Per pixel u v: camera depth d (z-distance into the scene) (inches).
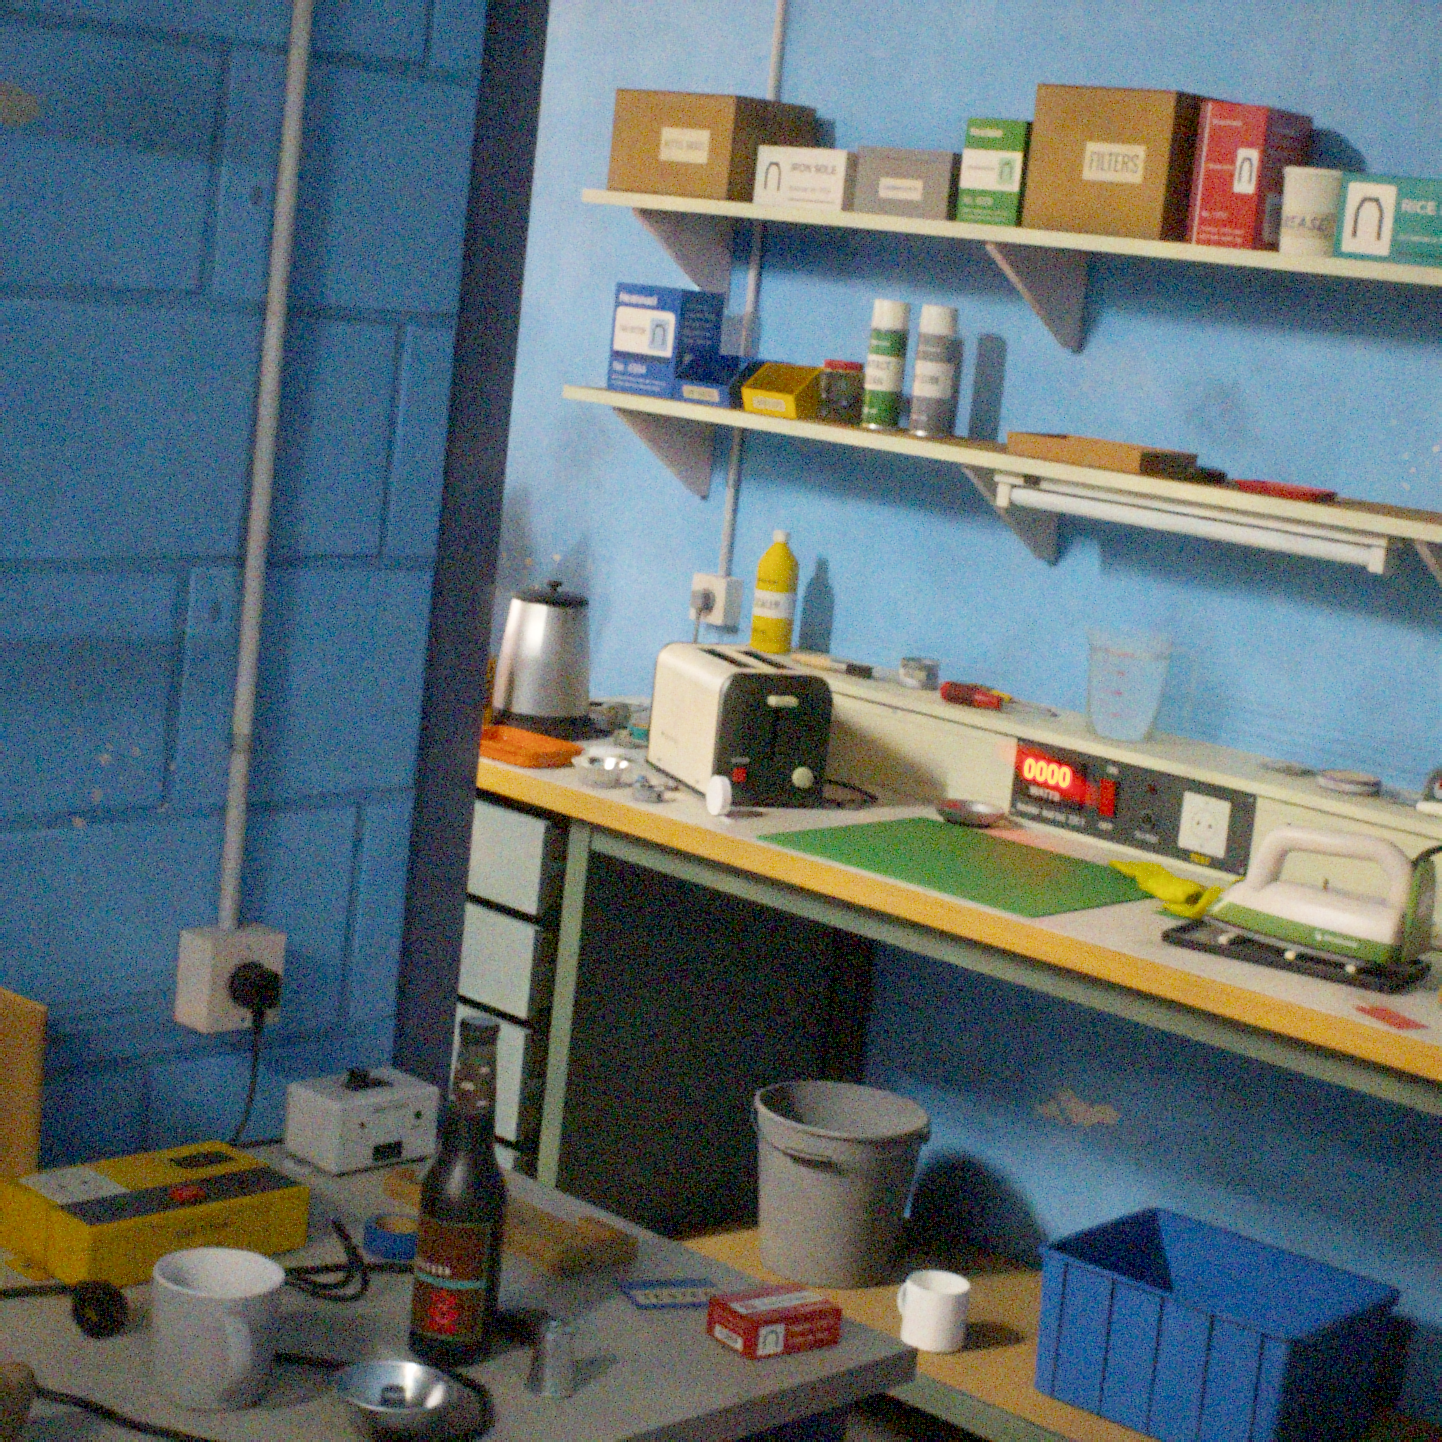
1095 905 141.07
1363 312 153.04
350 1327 78.89
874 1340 82.07
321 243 89.54
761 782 157.16
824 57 179.08
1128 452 154.73
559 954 160.34
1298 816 147.89
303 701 92.25
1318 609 155.69
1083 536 166.54
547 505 198.10
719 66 185.38
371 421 92.24
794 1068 177.12
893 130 175.40
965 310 172.01
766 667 158.75
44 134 81.77
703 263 183.24
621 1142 167.05
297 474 90.48
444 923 98.86
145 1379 73.82
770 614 177.09
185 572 88.14
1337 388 154.35
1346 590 154.42
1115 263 164.25
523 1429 73.35
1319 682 155.81
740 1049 173.16
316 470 90.99
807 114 176.72
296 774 92.56
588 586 195.53
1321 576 155.48
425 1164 93.36
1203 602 160.90
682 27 187.57
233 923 90.69
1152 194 151.89
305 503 90.91
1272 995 126.83
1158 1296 144.56
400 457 93.36
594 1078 164.47
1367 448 153.19
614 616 193.87
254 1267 74.47
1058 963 134.46
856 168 168.45
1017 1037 171.16
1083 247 153.76
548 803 158.51
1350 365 153.73
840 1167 160.91
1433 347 150.18
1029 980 137.66
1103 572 165.64
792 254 181.54
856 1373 79.99
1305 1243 157.54
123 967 88.93
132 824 88.31
